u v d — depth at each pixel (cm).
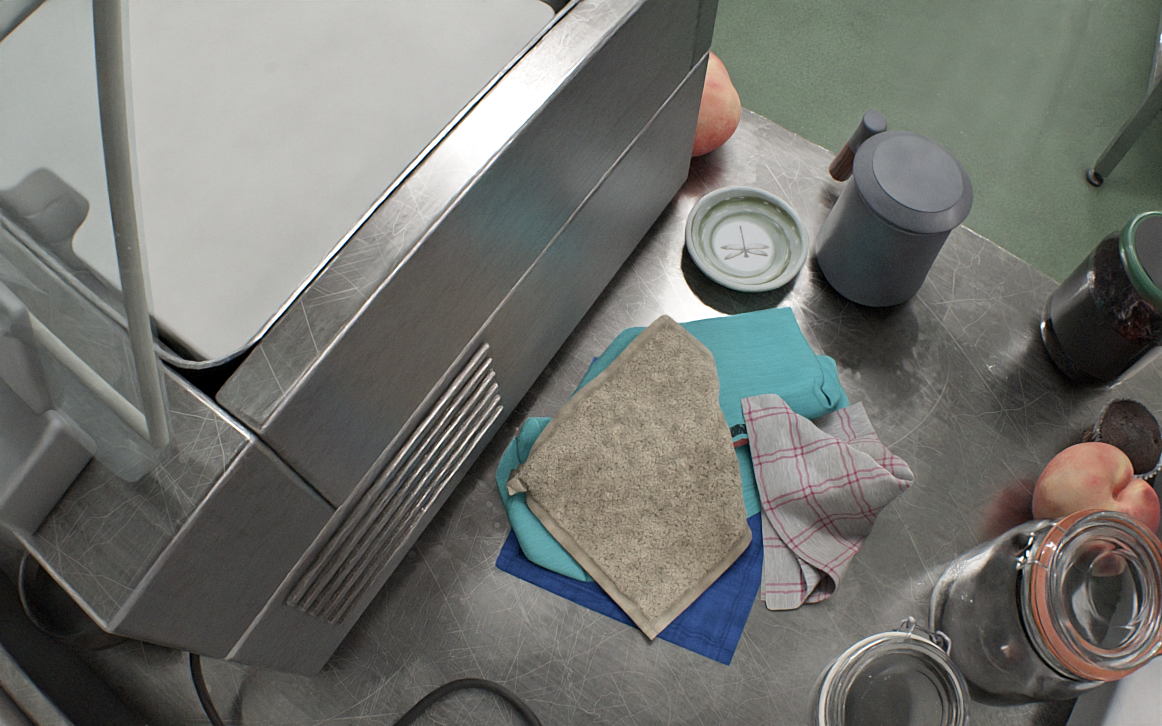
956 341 59.7
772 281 59.8
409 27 39.8
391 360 34.8
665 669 50.4
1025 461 55.7
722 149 67.0
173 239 34.7
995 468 55.5
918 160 51.8
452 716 49.3
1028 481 55.0
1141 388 57.9
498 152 33.3
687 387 55.6
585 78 36.3
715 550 52.5
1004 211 170.8
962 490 54.9
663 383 56.3
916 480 55.3
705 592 52.3
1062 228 169.2
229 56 39.4
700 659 50.6
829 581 52.2
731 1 197.3
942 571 52.6
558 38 36.0
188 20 40.7
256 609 35.5
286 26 40.1
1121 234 49.0
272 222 34.9
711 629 51.3
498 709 49.5
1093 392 57.8
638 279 61.9
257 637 37.1
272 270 33.9
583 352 59.4
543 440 54.5
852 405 56.2
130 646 50.7
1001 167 176.0
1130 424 51.8
